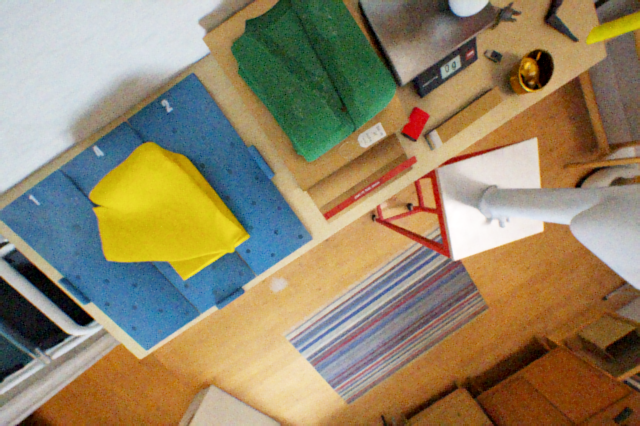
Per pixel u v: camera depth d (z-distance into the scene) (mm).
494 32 441
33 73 273
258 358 1538
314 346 1563
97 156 404
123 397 1490
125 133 401
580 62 471
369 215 1407
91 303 468
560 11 446
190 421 1304
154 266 459
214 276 474
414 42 393
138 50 322
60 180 405
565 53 464
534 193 437
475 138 482
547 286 1674
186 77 393
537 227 593
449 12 389
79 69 299
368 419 1761
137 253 438
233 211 450
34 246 424
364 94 327
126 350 1423
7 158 352
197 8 318
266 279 1423
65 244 429
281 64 322
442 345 1685
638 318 1687
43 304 457
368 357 1632
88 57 292
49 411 1454
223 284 480
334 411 1707
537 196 427
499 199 510
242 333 1485
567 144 1449
